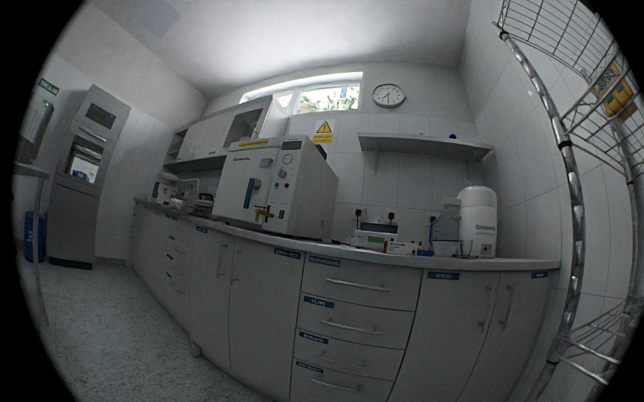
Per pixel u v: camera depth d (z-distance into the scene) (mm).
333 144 1445
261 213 616
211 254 730
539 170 482
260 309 610
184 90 1797
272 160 737
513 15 269
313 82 1798
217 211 786
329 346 518
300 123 1589
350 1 899
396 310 498
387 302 511
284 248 637
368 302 525
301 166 731
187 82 1792
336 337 521
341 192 1339
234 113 1453
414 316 483
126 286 894
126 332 449
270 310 600
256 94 2026
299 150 725
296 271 607
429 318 462
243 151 821
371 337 494
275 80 1885
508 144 733
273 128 1425
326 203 1073
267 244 658
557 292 283
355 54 1514
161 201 1587
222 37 1201
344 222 1286
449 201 835
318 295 570
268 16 1048
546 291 330
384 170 1291
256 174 761
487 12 458
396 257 499
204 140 1509
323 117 1536
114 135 863
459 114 1218
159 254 1006
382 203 1246
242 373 562
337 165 1394
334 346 514
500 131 803
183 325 886
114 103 735
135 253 1202
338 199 1334
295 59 1643
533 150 512
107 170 962
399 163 1272
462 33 902
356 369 474
